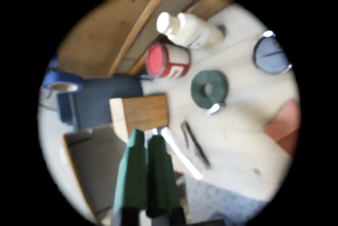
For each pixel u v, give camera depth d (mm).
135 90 519
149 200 87
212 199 506
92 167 1025
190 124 347
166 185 81
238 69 215
